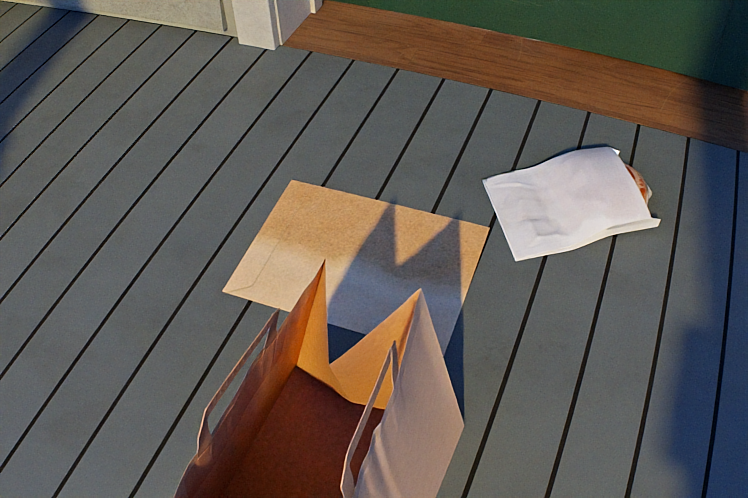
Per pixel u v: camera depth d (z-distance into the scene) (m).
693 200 1.067
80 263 1.024
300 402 0.866
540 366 0.888
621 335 0.913
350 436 0.834
